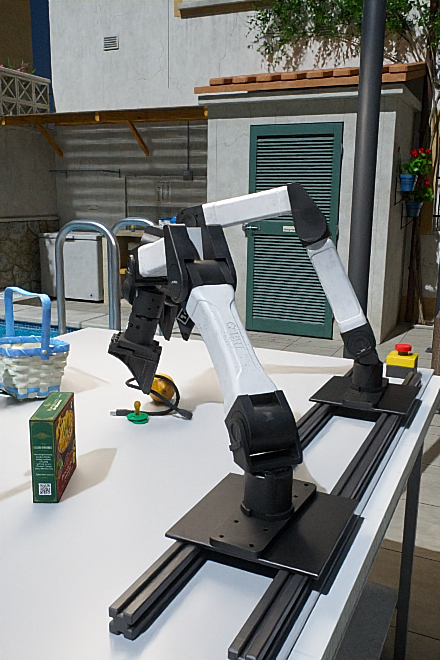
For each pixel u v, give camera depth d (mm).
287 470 795
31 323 4499
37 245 8200
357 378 1315
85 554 790
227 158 6105
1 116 7287
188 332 1380
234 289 952
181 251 932
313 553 733
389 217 5611
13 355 1308
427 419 1336
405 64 5215
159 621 668
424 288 6710
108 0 7637
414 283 6667
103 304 7770
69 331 4368
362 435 1196
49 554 789
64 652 621
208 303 894
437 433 3640
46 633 647
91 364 1671
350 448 1133
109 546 808
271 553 732
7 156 7601
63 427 946
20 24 13485
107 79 7844
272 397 825
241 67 7099
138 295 1185
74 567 762
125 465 1050
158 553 794
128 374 1582
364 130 2098
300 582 689
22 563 769
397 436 1193
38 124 7847
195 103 7412
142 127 7763
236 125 6005
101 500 929
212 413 1306
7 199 7670
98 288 7764
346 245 5777
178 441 1155
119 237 7768
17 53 13487
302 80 5530
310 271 5947
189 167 7597
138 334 1191
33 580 736
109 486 974
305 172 5806
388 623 1669
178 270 922
